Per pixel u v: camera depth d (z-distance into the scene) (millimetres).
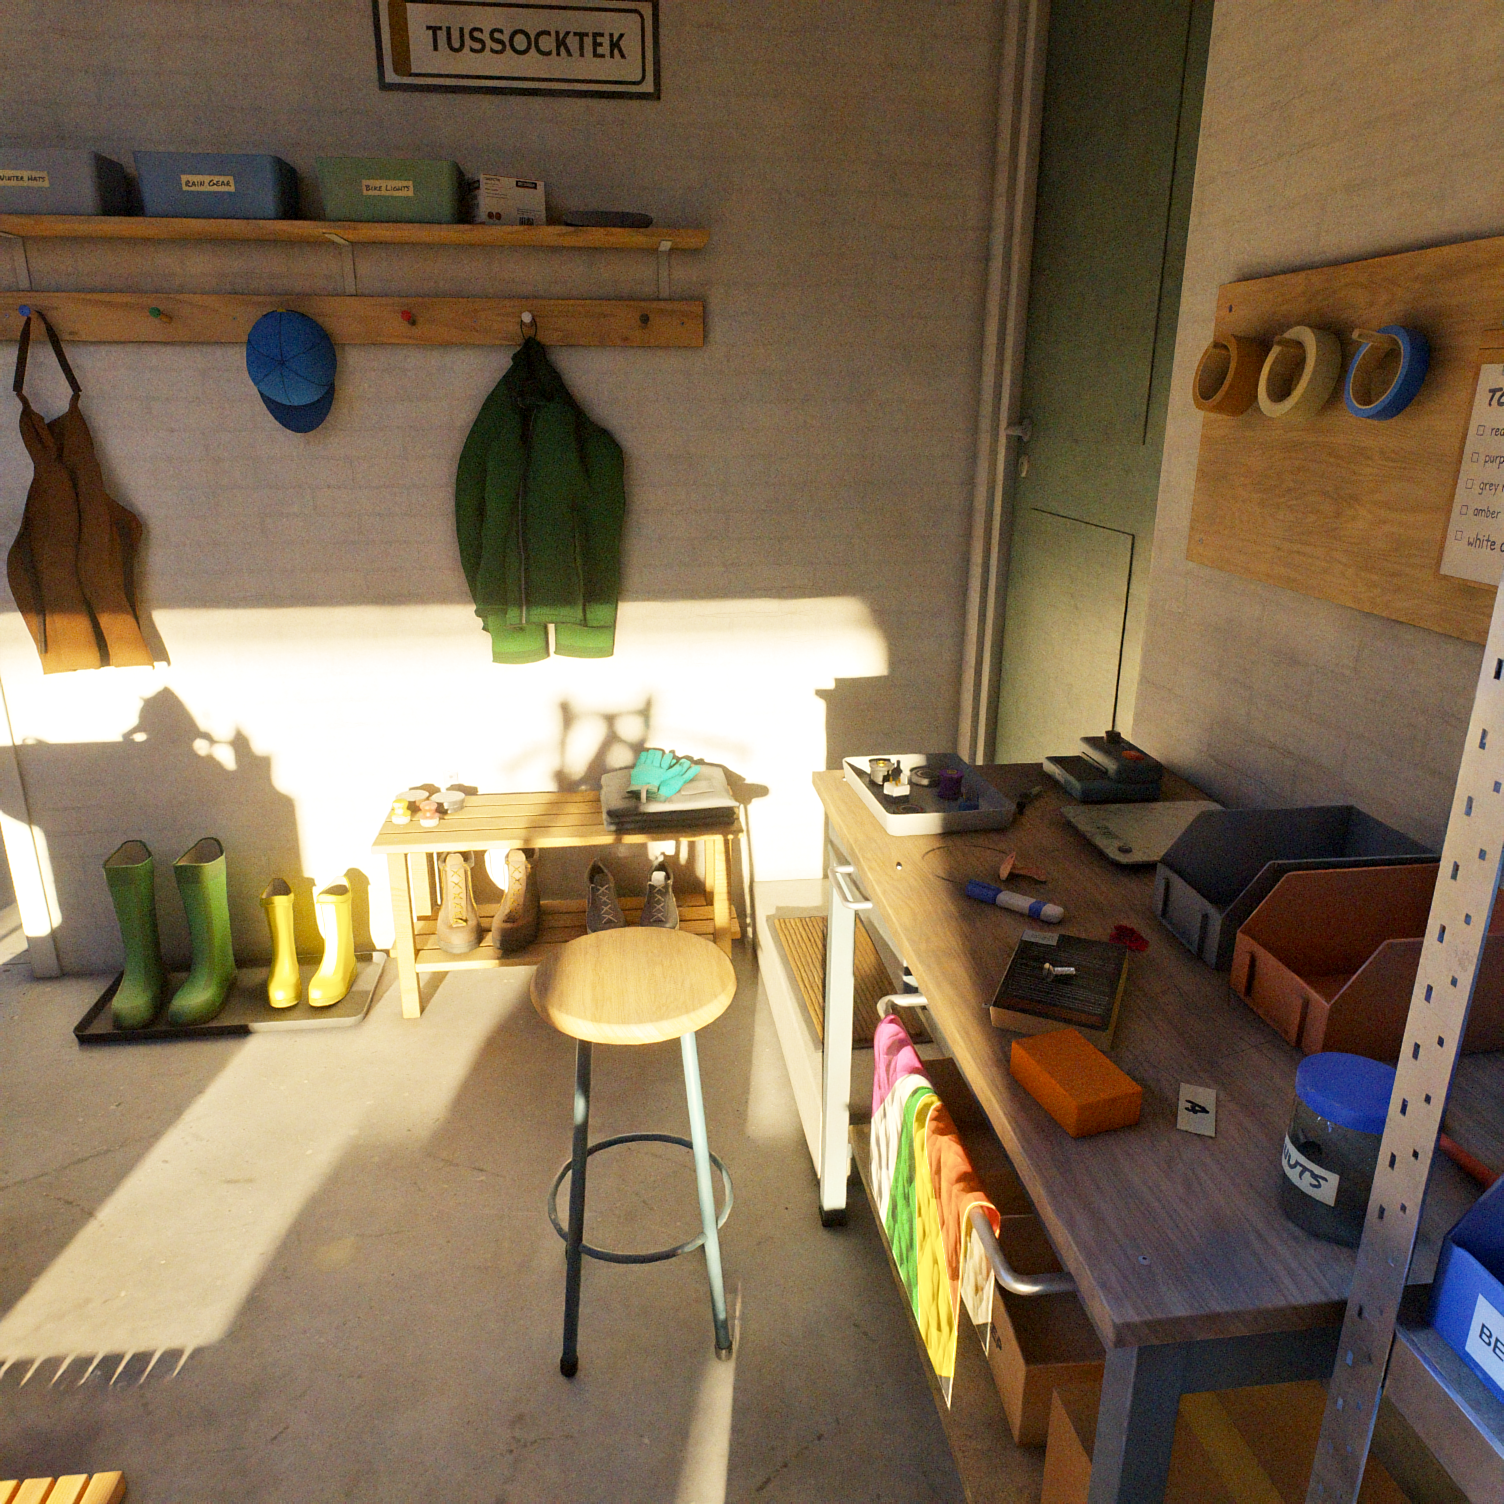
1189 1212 835
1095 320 2173
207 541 2604
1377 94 1304
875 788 1718
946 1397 995
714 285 2573
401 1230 2007
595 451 2576
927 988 1162
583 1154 1631
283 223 2250
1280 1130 928
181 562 2611
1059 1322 1571
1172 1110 954
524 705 2818
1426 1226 822
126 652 2578
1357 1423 708
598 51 2395
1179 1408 1215
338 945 2769
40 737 2692
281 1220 2030
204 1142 2240
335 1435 1612
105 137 2335
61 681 2659
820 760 2965
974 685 2848
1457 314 1169
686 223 2526
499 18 2354
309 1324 1804
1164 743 1864
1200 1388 798
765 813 2992
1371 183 1319
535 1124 2300
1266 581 1526
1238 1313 746
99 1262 1930
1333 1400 731
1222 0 1617
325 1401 1667
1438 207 1215
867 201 2559
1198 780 1759
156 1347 1759
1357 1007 1002
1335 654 1415
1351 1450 754
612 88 2420
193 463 2549
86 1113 2328
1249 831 1306
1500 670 577
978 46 2490
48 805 2745
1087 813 1569
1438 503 1205
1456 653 1212
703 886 3034
